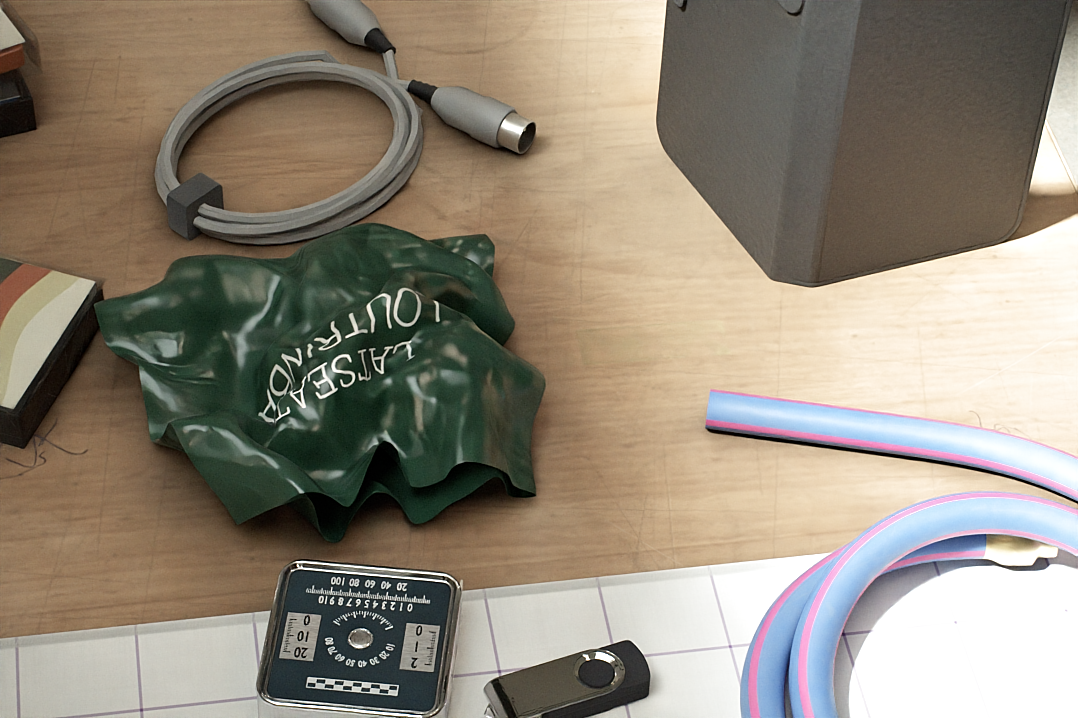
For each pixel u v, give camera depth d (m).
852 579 0.807
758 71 0.894
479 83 1.009
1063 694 0.808
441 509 0.841
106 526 0.843
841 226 0.916
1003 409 0.895
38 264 0.928
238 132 0.983
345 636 0.793
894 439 0.869
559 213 0.958
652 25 1.039
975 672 0.813
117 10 1.033
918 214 0.927
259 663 0.805
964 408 0.895
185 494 0.854
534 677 0.792
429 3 1.044
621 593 0.830
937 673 0.812
